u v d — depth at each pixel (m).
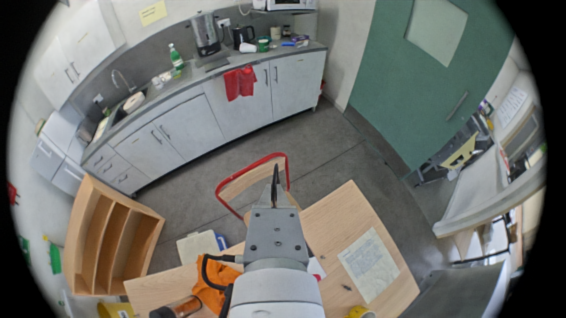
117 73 0.782
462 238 0.762
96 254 0.450
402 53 0.783
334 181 1.464
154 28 0.734
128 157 0.996
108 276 0.504
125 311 0.500
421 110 0.880
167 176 1.545
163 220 1.255
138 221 1.150
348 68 1.466
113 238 0.699
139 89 1.018
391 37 0.779
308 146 1.684
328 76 1.834
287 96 1.505
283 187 1.456
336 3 1.009
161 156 1.237
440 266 0.801
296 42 1.196
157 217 1.169
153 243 1.107
